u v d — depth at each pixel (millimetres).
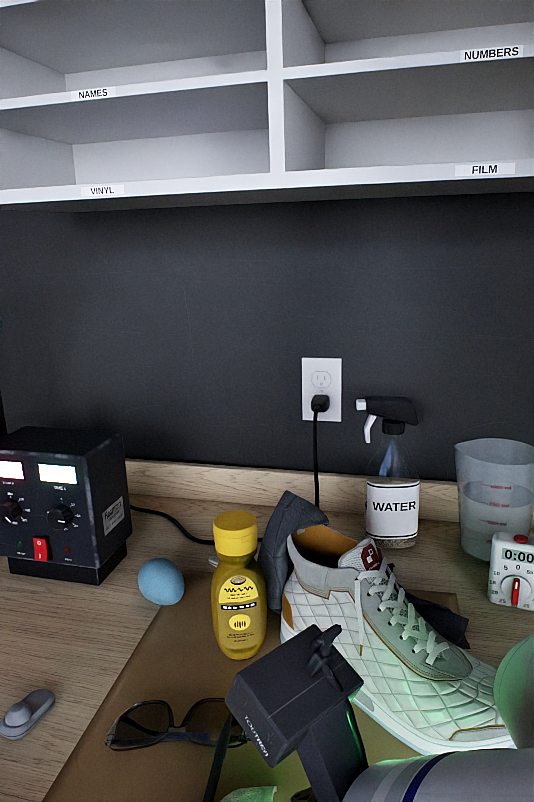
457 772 259
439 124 872
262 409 1080
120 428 1170
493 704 535
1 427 1017
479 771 250
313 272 988
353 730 337
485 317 938
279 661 341
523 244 895
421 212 920
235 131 950
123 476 893
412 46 853
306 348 1027
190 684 661
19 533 853
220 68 929
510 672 411
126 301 1091
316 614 653
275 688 327
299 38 711
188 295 1056
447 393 986
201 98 715
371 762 554
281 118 651
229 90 680
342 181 653
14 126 842
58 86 980
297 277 997
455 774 258
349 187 692
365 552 624
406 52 857
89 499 805
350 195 847
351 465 1066
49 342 1157
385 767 308
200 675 674
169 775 548
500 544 758
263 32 824
